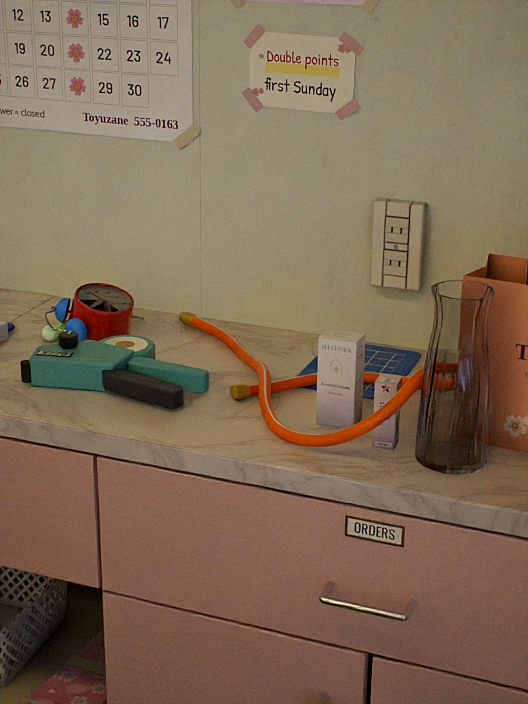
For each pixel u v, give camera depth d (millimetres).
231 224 1775
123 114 1780
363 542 1374
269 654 1476
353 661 1433
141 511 1477
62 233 1889
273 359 1685
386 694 1431
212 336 1767
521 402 1401
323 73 1647
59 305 1740
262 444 1433
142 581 1512
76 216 1869
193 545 1465
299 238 1742
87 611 2023
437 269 1680
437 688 1402
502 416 1417
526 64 1547
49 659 1898
